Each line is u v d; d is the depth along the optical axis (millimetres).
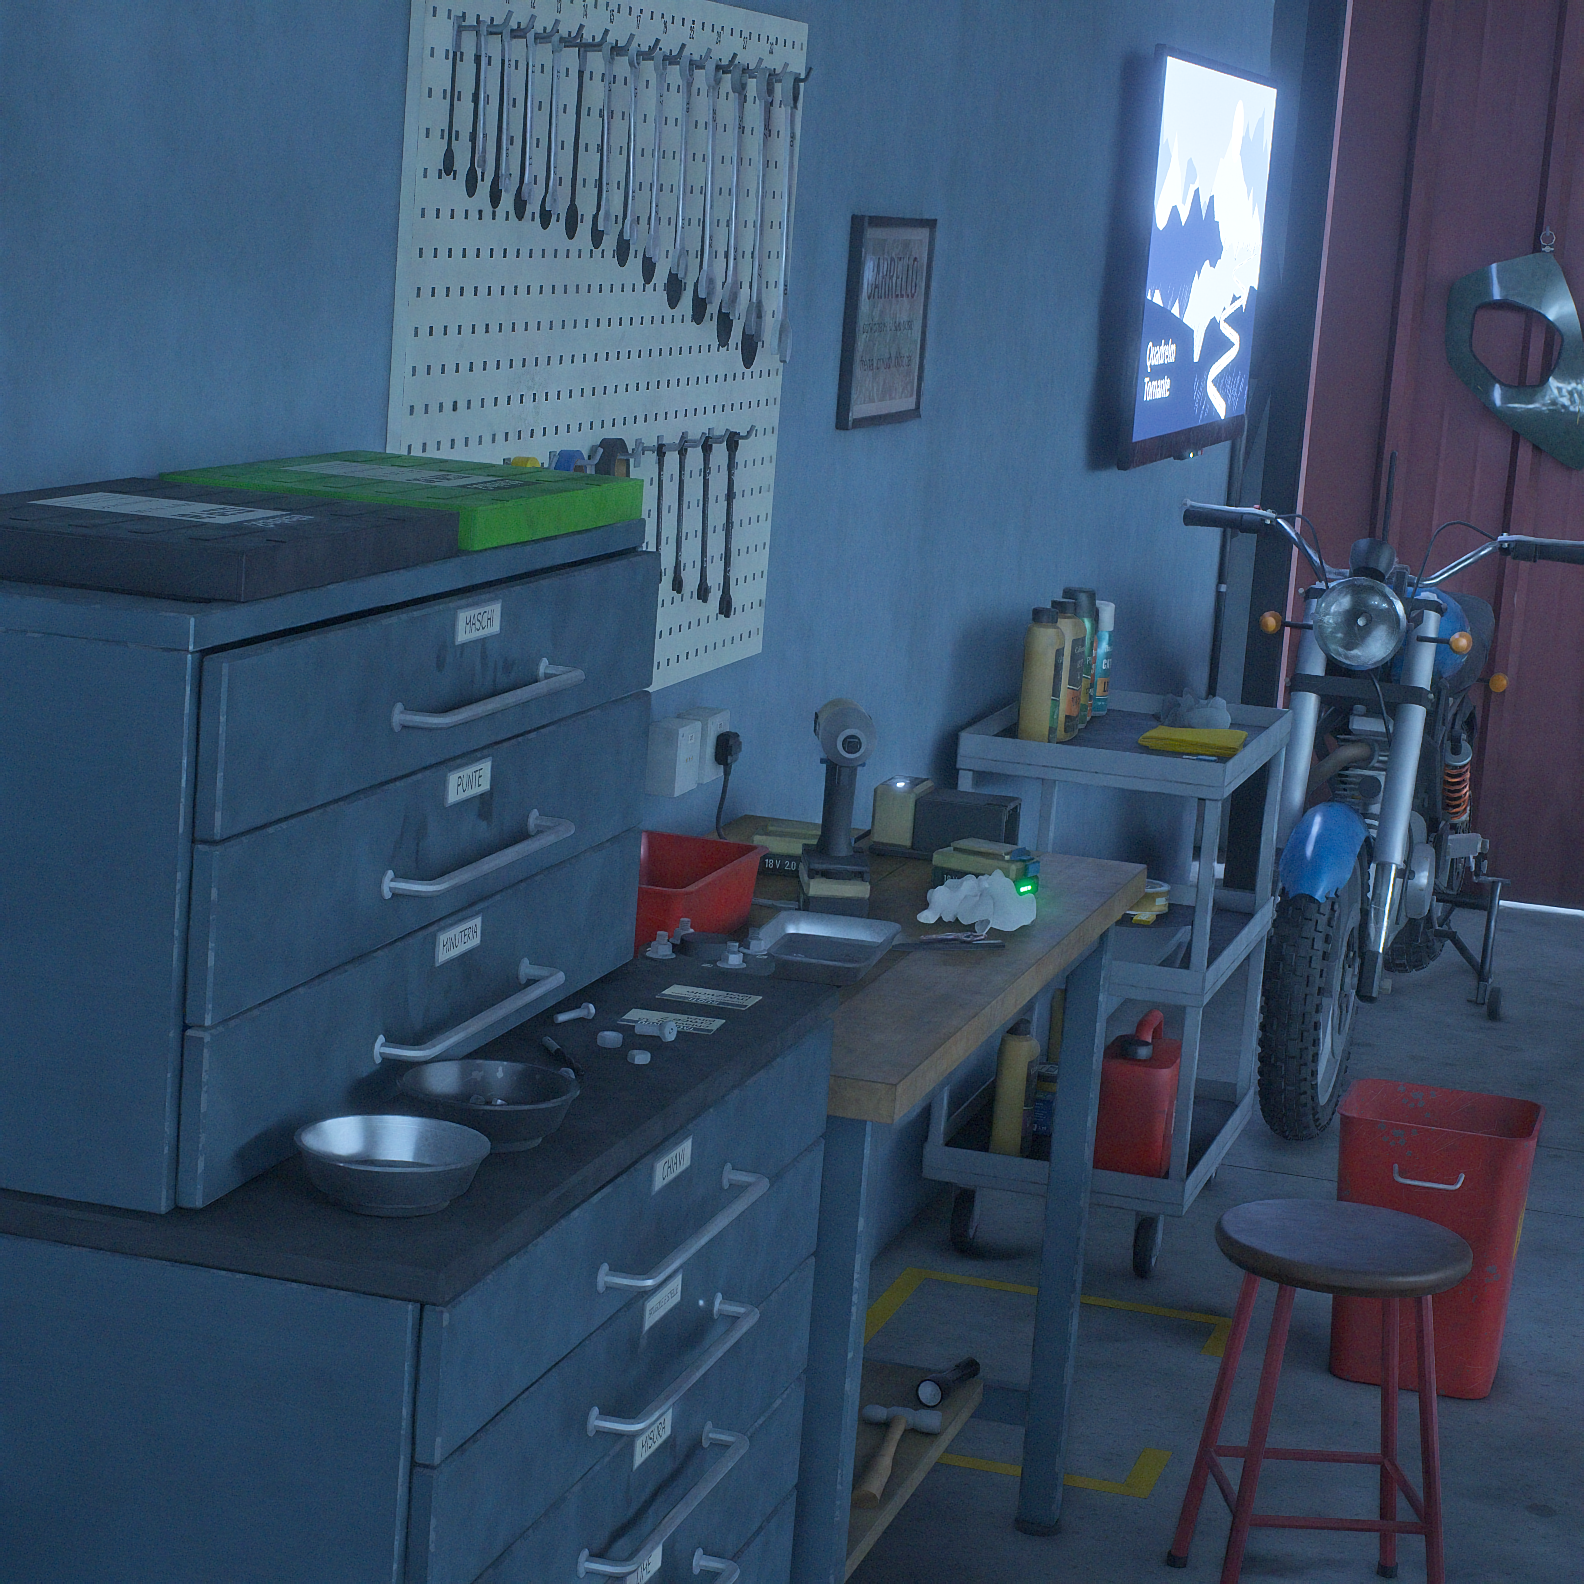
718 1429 3069
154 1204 2466
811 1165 3314
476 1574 2528
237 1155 2521
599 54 3848
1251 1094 6426
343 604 2640
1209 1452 4575
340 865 2639
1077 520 6761
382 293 3393
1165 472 7619
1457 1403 5373
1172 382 7040
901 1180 5987
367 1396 2419
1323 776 7304
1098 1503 4845
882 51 5017
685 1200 2925
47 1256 2473
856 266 4970
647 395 4145
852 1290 3465
